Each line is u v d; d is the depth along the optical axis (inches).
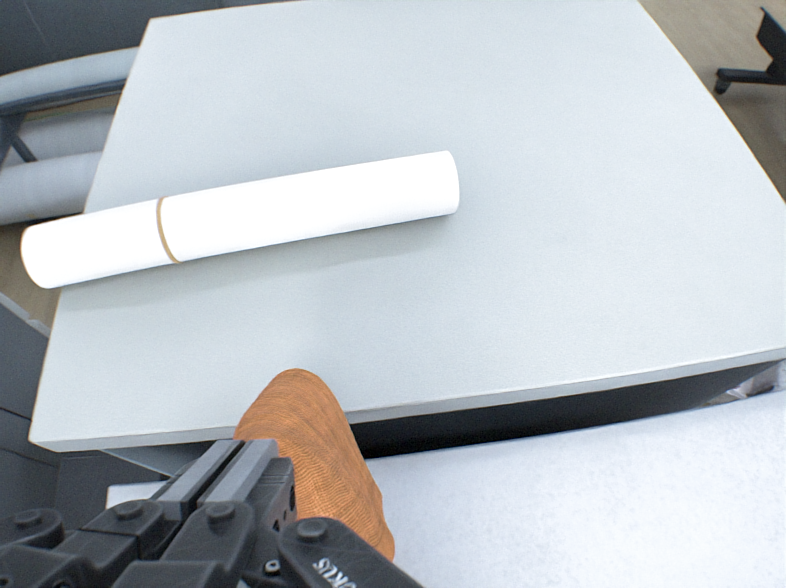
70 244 10.62
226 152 14.44
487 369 10.97
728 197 13.93
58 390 10.47
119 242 10.81
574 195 13.75
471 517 11.12
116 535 2.75
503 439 18.45
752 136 65.56
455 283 12.15
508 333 11.45
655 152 14.82
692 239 13.04
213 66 16.78
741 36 81.17
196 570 2.14
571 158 14.54
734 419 12.34
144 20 60.41
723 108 68.62
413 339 11.32
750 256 12.79
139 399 10.44
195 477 3.74
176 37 17.87
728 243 13.00
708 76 72.92
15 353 29.37
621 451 11.93
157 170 14.06
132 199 13.46
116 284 11.97
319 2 19.14
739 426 12.23
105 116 51.61
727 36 80.59
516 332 11.46
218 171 14.03
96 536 2.72
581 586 10.33
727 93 70.79
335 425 8.16
